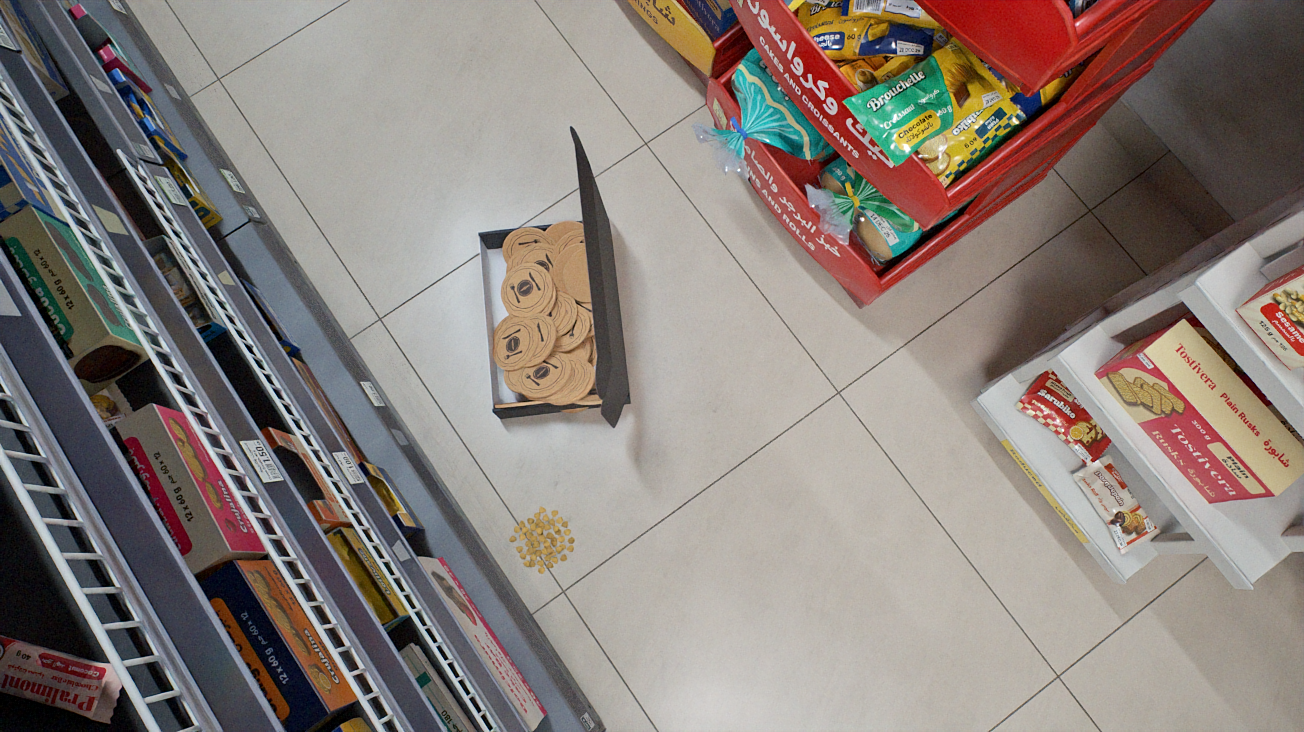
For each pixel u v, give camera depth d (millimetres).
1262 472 1011
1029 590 1566
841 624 1555
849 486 1606
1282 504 1132
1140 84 1618
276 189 1734
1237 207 1597
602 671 1541
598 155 1745
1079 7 832
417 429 1632
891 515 1595
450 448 1624
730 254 1702
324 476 1101
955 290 1683
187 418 825
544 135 1755
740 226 1713
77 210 921
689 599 1566
